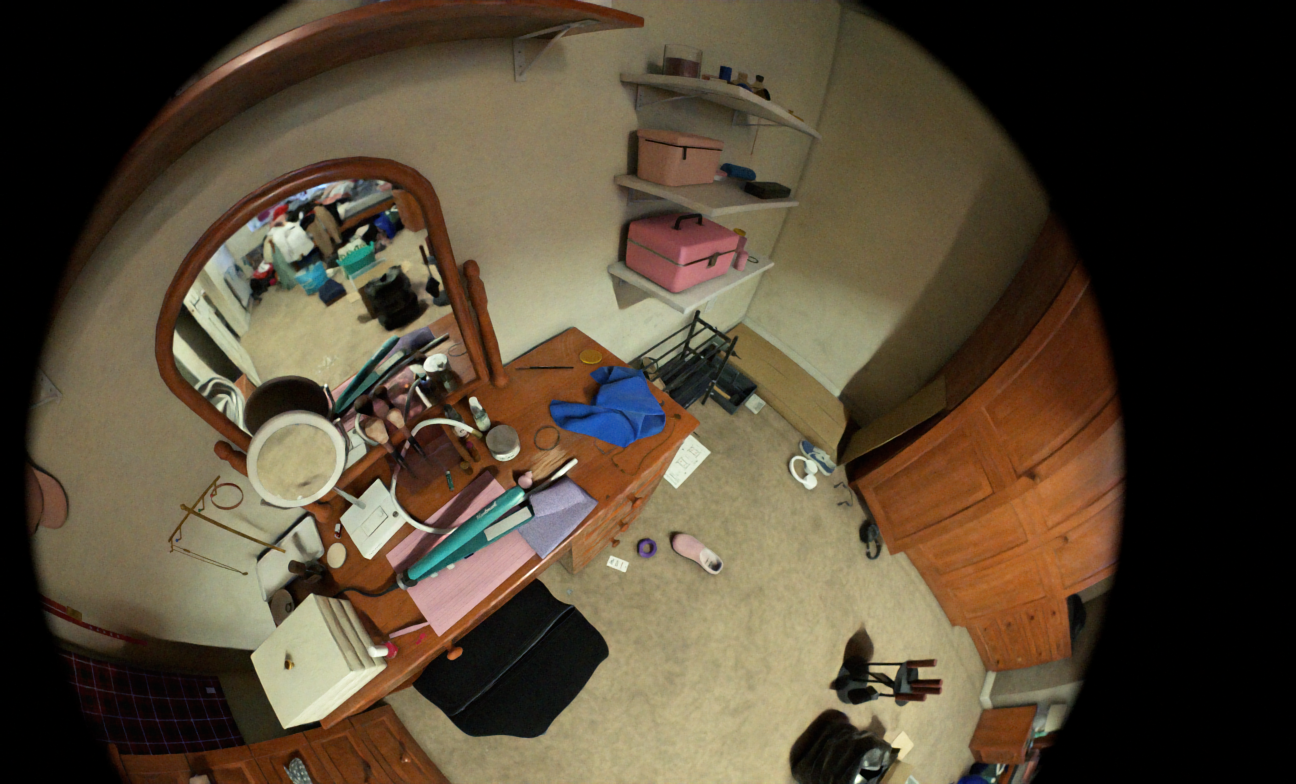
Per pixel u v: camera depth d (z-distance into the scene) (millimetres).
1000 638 598
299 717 310
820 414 1550
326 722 391
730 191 537
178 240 108
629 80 303
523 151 382
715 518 1376
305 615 388
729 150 617
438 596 525
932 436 831
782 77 361
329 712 394
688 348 1466
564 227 582
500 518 594
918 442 915
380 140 232
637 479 633
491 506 522
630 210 648
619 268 757
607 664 1111
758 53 266
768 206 543
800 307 1540
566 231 595
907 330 1022
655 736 967
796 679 1022
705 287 728
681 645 1136
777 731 921
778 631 1131
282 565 527
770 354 1757
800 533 1329
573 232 608
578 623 729
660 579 1261
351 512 573
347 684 374
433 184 345
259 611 629
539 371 763
